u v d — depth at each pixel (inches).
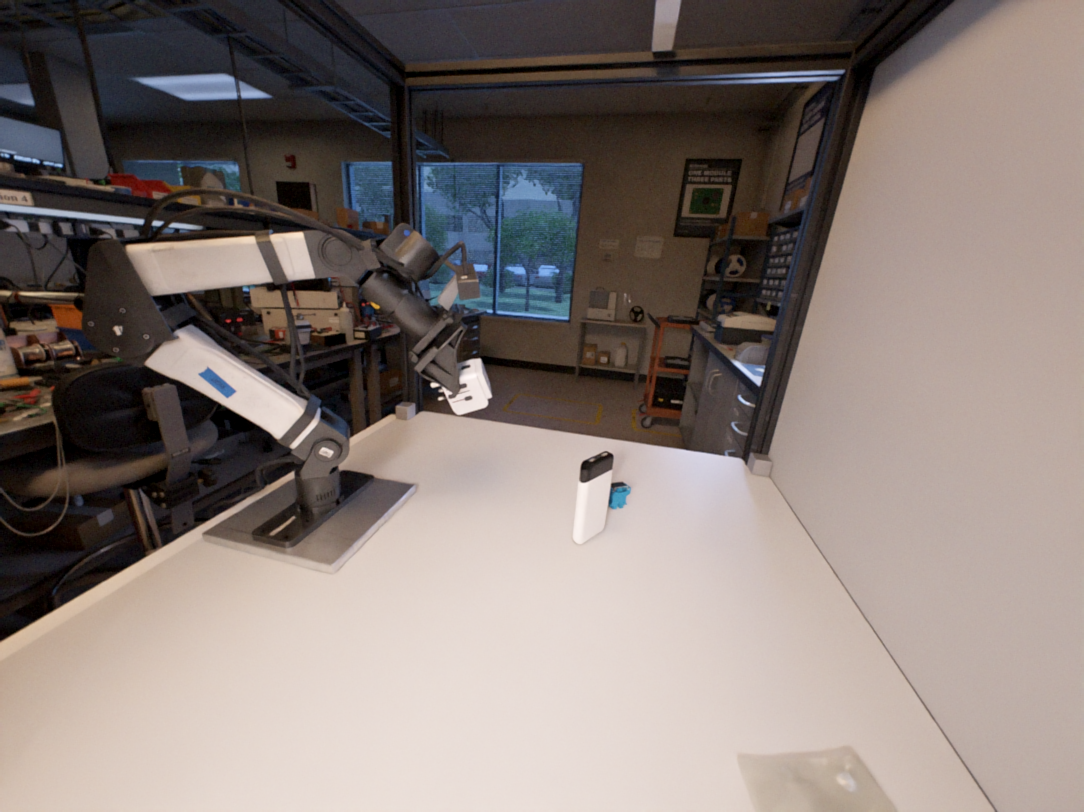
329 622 18.15
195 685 15.20
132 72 147.86
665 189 162.80
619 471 33.60
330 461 23.26
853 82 26.73
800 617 20.03
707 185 158.77
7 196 48.80
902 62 23.45
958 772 13.96
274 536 21.94
